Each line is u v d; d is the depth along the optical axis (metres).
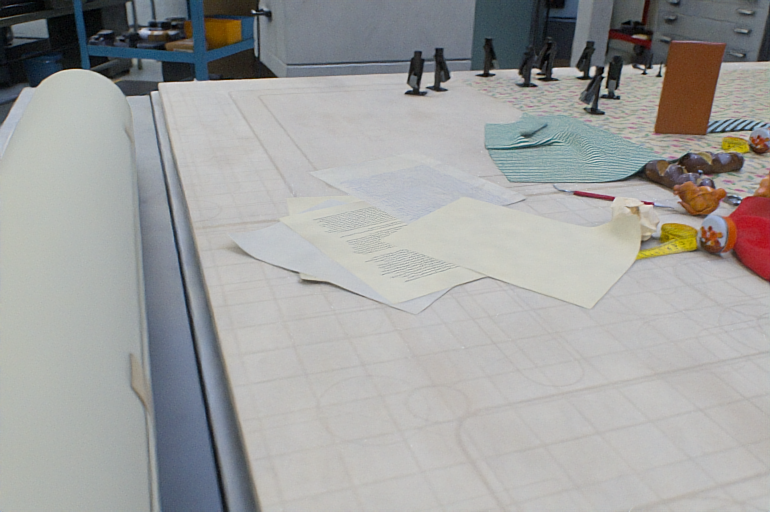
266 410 0.580
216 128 1.376
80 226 0.607
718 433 0.567
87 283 0.524
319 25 2.102
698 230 0.962
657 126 1.421
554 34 5.470
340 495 0.495
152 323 0.768
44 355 0.418
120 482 0.367
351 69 2.188
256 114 1.486
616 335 0.703
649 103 1.685
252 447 0.538
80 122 0.897
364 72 2.206
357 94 1.689
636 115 1.567
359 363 0.647
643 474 0.522
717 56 1.359
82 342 0.451
